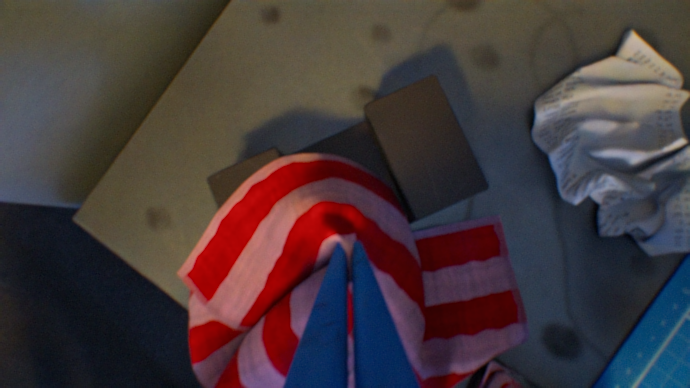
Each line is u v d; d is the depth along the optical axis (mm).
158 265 278
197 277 238
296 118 279
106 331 1155
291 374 155
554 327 260
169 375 1136
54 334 1164
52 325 1166
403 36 278
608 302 259
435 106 233
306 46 282
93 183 312
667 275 258
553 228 264
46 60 221
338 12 282
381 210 228
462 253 260
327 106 278
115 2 235
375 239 220
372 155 264
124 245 281
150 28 268
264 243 227
